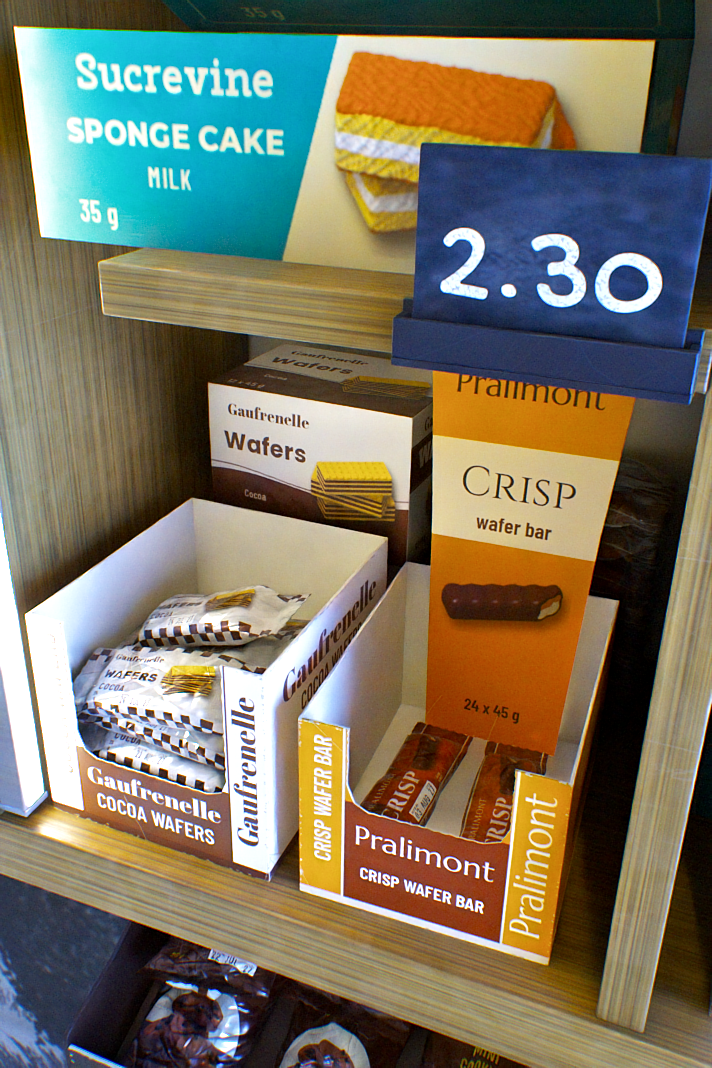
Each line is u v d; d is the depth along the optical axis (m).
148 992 0.708
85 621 0.528
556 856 0.424
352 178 0.353
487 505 0.545
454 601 0.569
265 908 0.478
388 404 0.565
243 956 0.497
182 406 0.628
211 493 0.685
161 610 0.547
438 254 0.310
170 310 0.365
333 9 0.440
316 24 0.457
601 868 0.505
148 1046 0.659
